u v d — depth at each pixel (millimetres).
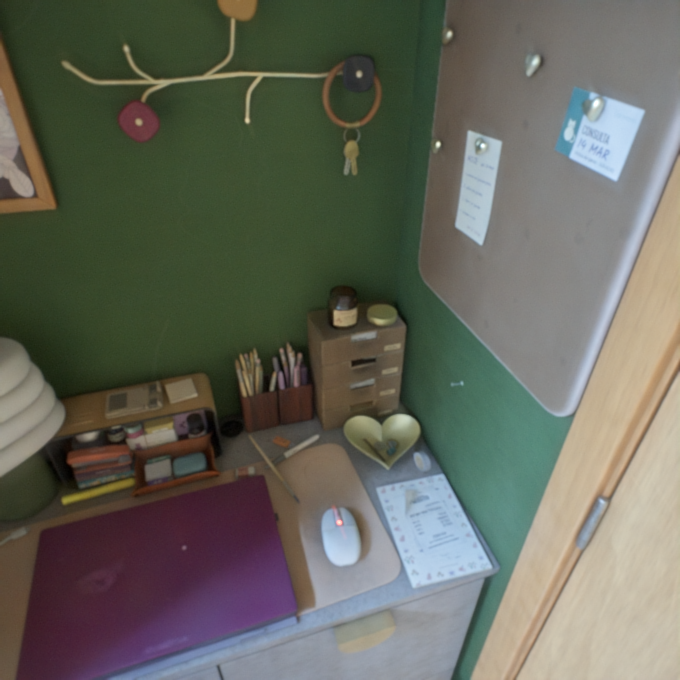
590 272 465
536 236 530
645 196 398
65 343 855
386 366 970
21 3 593
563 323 513
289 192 825
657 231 401
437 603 795
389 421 1012
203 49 675
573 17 433
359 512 860
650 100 377
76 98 663
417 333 943
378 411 1037
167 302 870
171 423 942
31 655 645
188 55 674
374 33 728
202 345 942
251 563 750
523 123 519
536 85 491
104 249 786
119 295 836
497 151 569
